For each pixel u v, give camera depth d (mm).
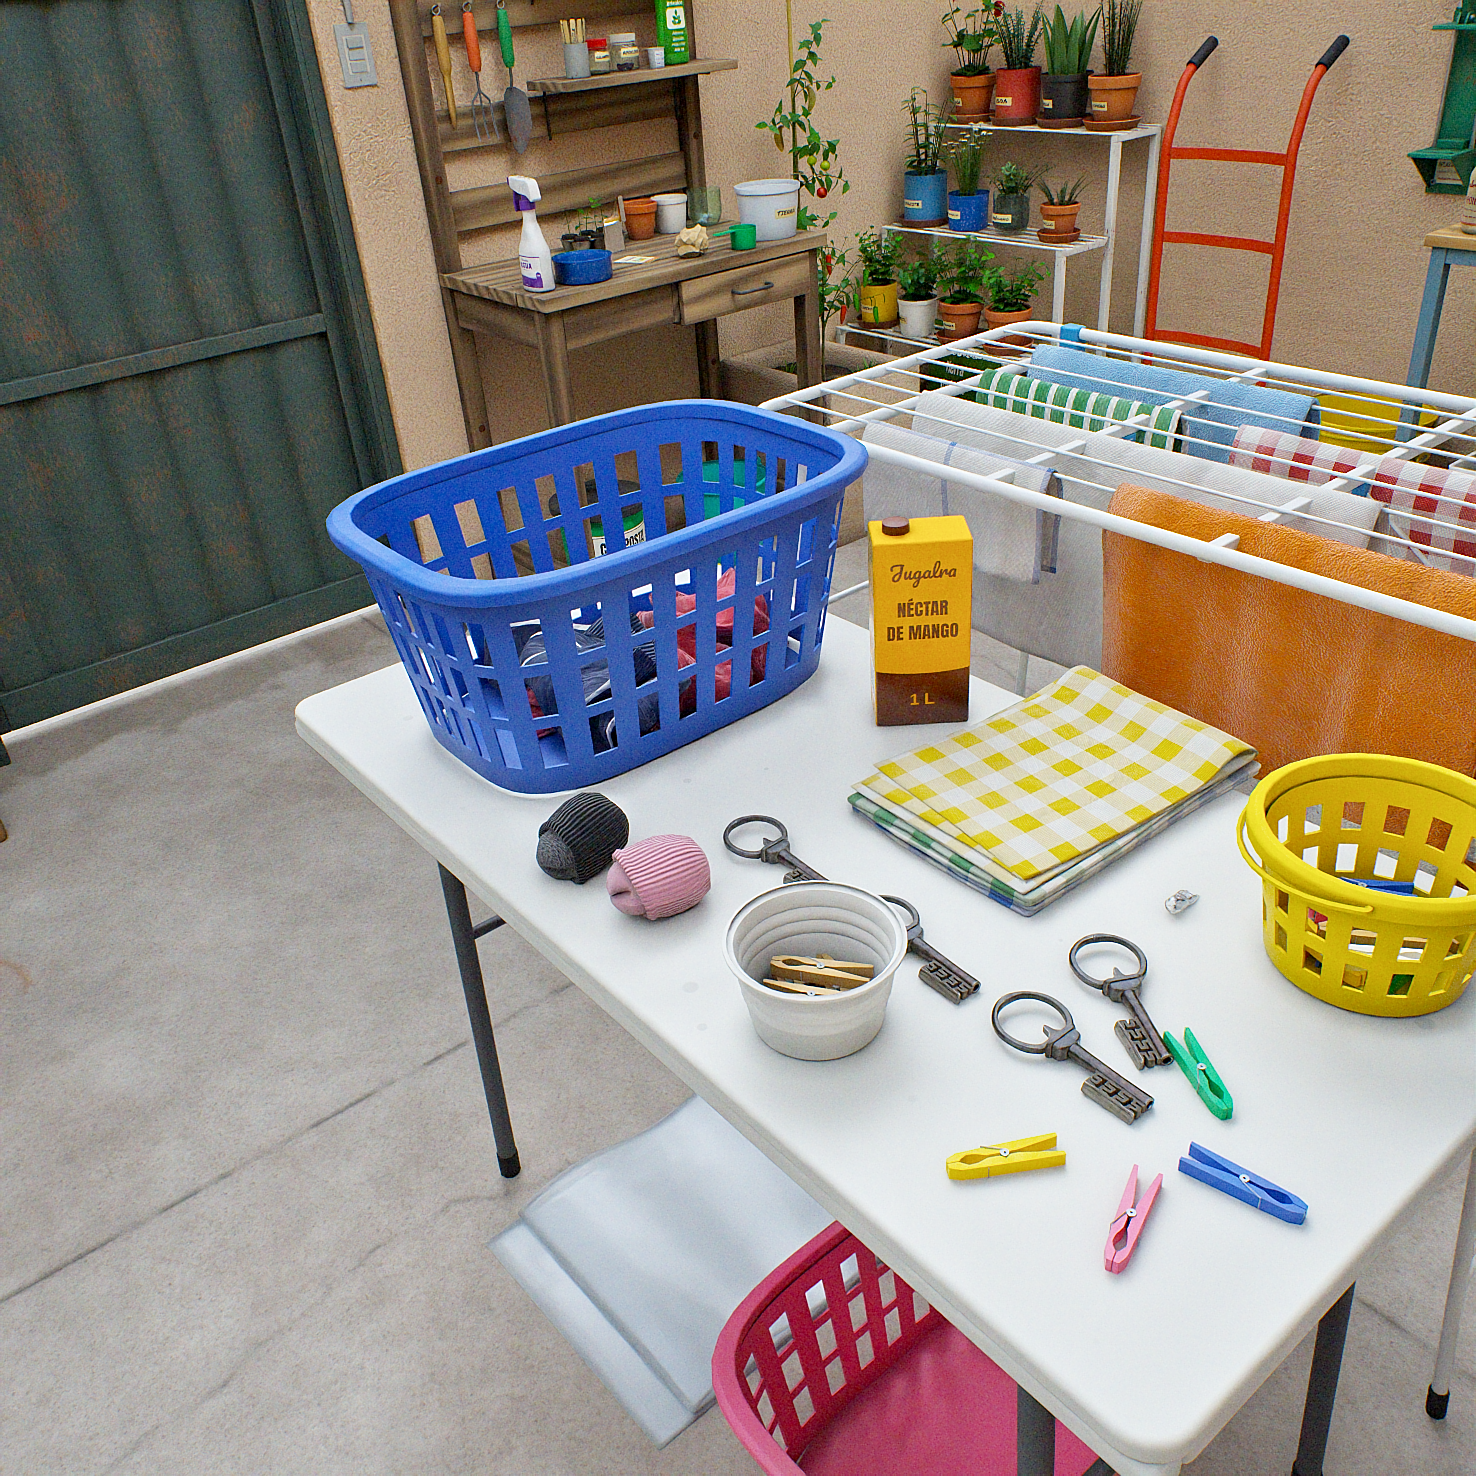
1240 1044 897
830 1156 840
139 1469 1461
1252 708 1254
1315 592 1109
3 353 2659
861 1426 1440
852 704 1336
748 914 946
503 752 1295
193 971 2202
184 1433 1494
